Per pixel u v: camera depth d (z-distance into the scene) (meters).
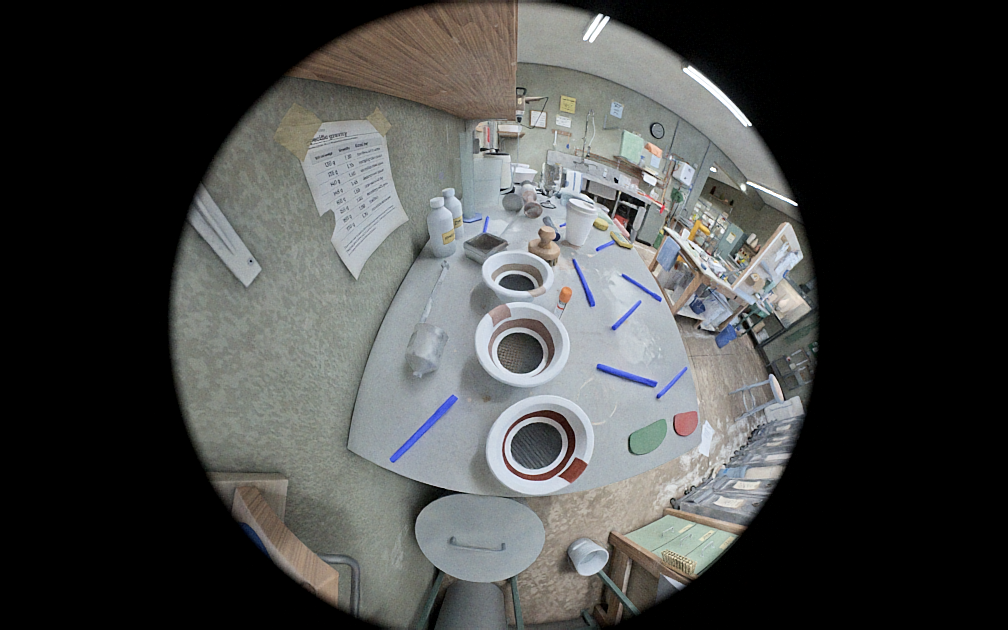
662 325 0.317
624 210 2.096
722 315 1.031
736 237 1.247
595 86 0.676
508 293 0.291
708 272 0.725
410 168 0.286
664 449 0.163
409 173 0.292
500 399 0.248
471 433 0.220
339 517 0.093
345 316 0.219
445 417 0.231
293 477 0.063
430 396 0.248
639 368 0.263
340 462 0.155
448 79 0.097
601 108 0.959
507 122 1.524
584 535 0.453
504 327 0.290
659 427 0.187
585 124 1.291
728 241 1.539
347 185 0.148
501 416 0.190
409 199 0.333
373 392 0.243
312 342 0.151
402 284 0.379
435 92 0.137
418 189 0.356
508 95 0.180
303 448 0.098
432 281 0.381
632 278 0.406
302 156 0.057
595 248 0.475
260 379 0.065
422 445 0.205
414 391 0.251
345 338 0.221
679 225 1.862
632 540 0.274
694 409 0.188
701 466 0.466
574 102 1.007
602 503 0.583
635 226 1.043
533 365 0.265
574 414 0.188
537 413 0.212
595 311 0.337
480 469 0.189
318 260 0.147
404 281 0.384
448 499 0.329
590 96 0.846
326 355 0.178
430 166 0.368
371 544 0.113
